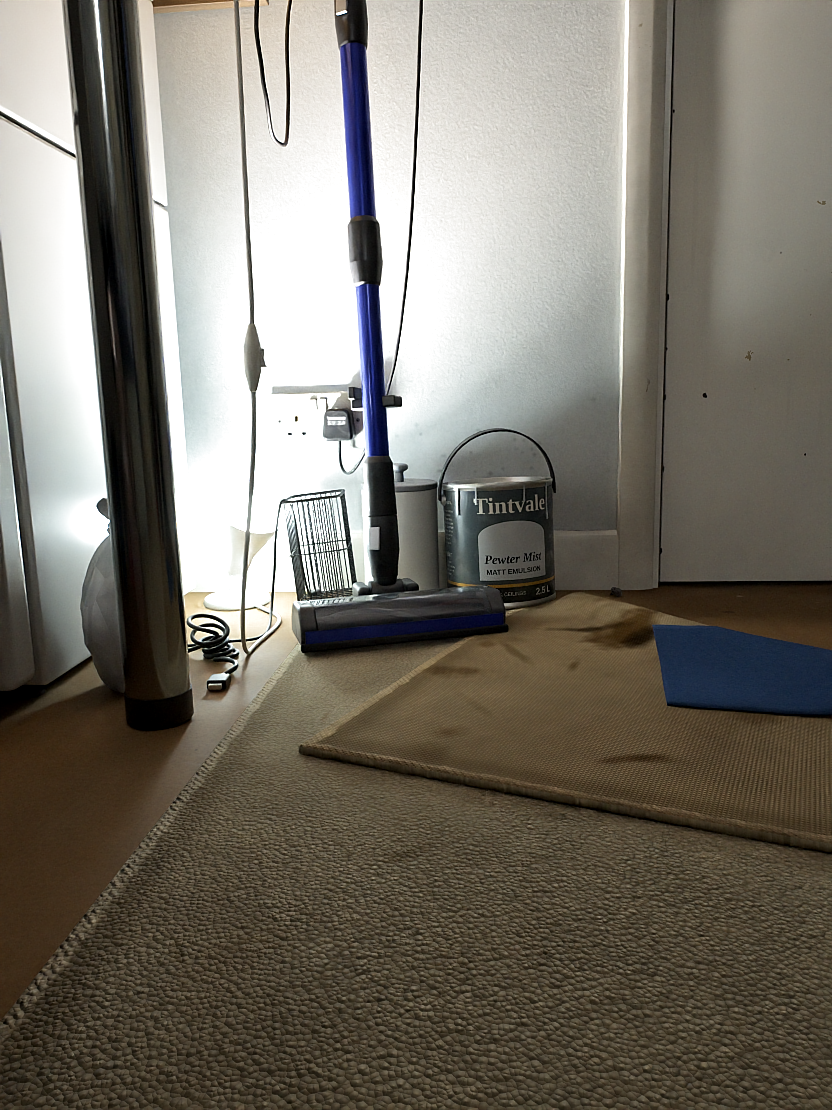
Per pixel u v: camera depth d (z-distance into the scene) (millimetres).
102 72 682
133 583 758
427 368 1268
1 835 599
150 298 728
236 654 998
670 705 771
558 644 971
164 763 712
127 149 698
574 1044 384
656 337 1221
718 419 1248
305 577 1239
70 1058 384
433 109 1201
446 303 1248
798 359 1222
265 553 1329
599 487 1276
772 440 1246
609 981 425
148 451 741
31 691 880
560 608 1097
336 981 430
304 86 1211
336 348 1275
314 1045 388
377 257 1053
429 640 1026
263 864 540
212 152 1239
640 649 933
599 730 722
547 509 1161
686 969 432
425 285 1246
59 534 872
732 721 733
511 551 1136
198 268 1272
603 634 991
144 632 765
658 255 1201
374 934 467
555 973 432
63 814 628
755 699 773
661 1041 385
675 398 1248
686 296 1221
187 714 799
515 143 1199
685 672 850
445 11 1177
